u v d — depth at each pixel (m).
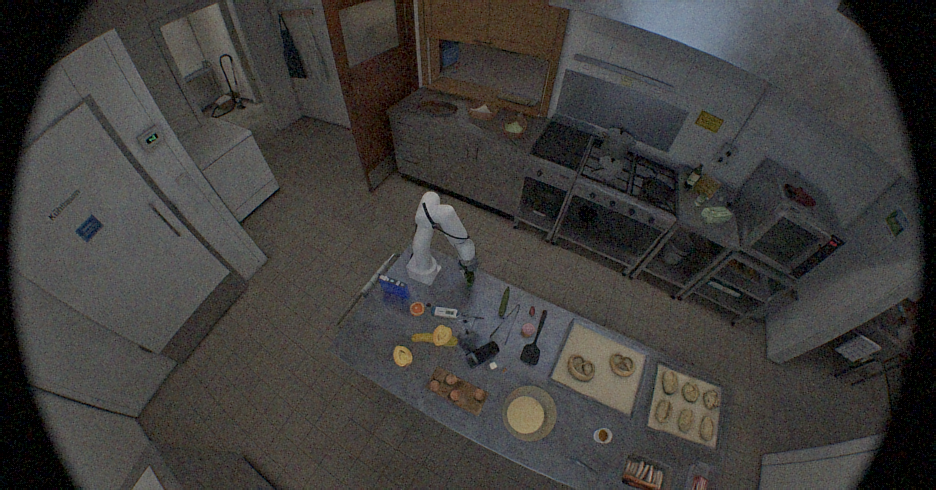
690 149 2.038
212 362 1.968
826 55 0.615
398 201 3.088
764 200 1.590
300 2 2.612
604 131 2.349
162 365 1.771
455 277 1.520
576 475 0.980
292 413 1.821
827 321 1.494
